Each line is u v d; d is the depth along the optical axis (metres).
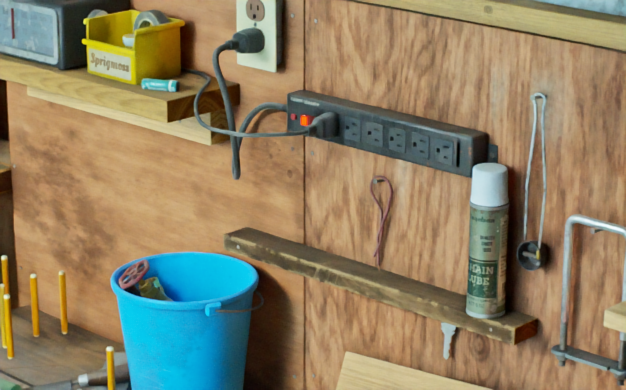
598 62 1.853
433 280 2.095
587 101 1.875
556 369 1.989
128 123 2.440
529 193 1.960
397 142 2.042
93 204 2.540
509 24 1.913
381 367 2.164
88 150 2.519
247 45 2.160
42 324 2.637
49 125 2.574
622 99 1.841
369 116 2.066
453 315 2.022
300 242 2.245
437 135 1.997
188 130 2.293
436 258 2.083
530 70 1.921
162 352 2.199
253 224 2.301
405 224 2.107
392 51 2.059
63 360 2.502
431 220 2.076
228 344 2.217
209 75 2.297
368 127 2.070
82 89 2.284
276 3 2.161
